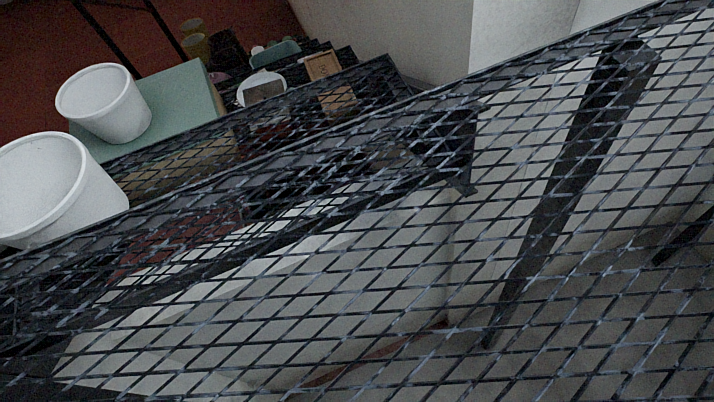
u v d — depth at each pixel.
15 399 0.469
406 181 0.525
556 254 0.295
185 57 2.217
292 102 0.645
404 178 0.558
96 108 0.738
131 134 0.718
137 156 0.628
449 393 1.590
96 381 0.705
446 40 0.563
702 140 1.130
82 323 0.487
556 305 1.709
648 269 0.284
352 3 1.004
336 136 0.371
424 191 0.874
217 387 1.127
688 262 1.740
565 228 1.273
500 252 1.202
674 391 1.518
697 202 0.304
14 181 0.530
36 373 0.514
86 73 0.708
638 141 0.954
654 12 0.402
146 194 0.793
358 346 1.526
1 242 0.461
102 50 2.829
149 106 0.770
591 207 1.210
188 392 0.274
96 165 0.514
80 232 0.345
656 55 0.377
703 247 1.722
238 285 0.813
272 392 0.269
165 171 0.768
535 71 0.386
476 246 1.079
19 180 0.534
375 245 0.907
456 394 1.586
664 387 0.248
